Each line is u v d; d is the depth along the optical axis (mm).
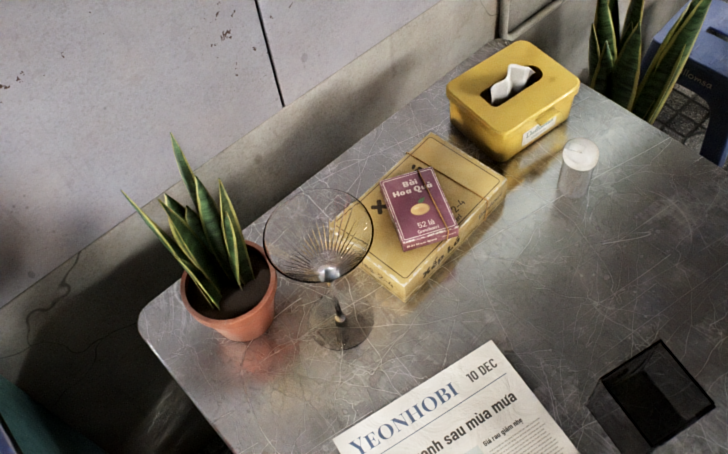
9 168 731
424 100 979
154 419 1240
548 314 769
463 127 918
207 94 874
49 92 713
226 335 761
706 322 745
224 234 648
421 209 797
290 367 759
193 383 756
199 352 778
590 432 687
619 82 1281
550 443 679
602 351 737
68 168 787
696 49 1563
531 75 962
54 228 823
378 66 1092
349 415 721
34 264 832
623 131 915
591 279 790
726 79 1509
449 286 802
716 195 842
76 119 757
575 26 1509
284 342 777
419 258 782
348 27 988
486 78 899
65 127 752
